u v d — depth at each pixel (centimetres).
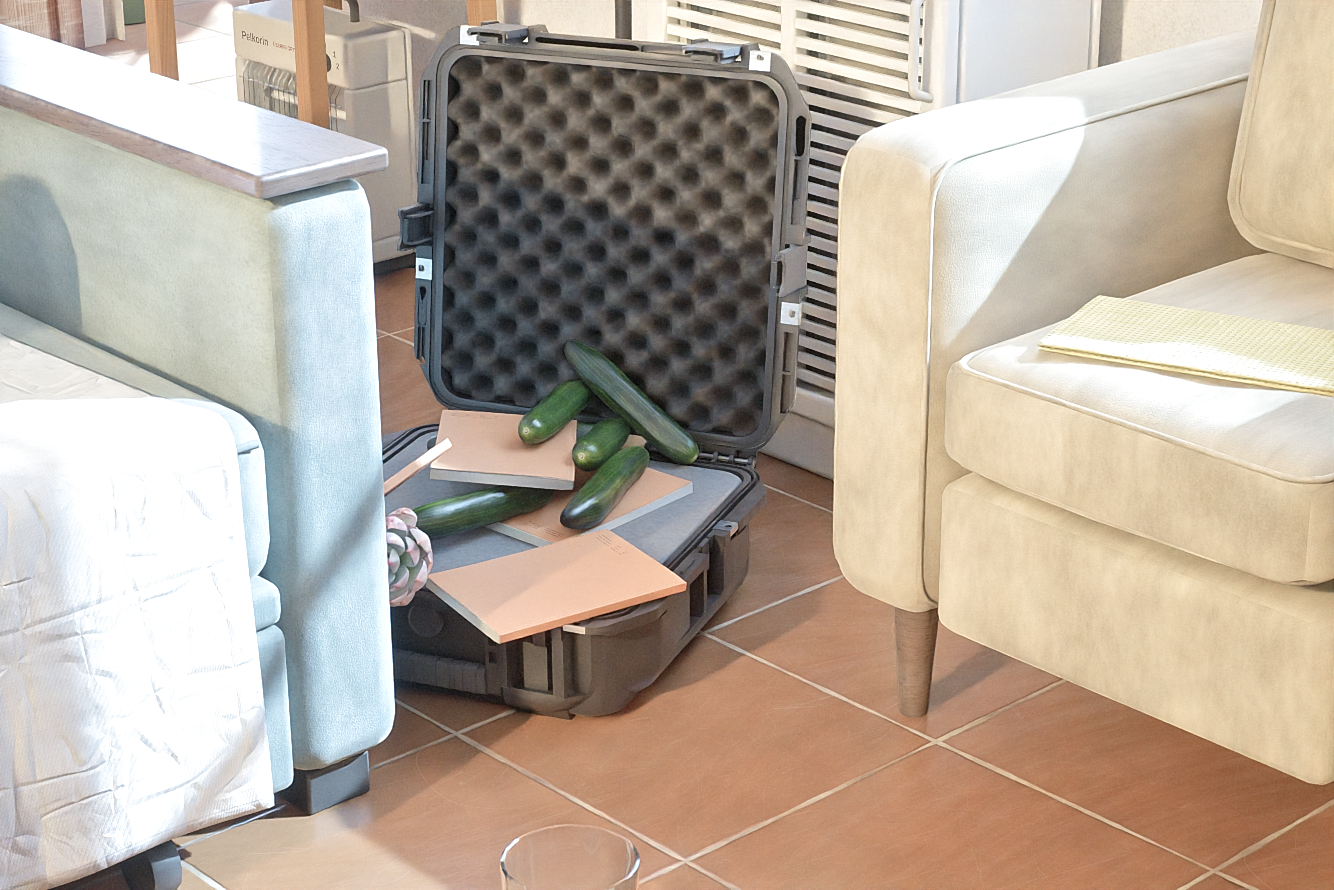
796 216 286.9
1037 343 235.0
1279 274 254.9
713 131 288.2
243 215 224.4
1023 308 246.7
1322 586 223.2
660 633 262.8
